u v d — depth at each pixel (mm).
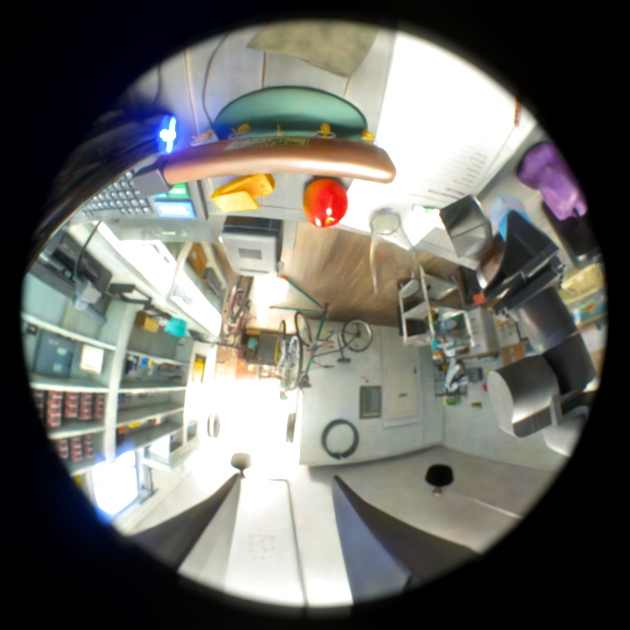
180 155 120
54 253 298
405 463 2679
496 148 138
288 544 952
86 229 332
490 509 855
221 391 3594
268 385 4884
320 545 958
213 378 3122
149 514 794
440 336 1485
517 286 159
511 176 166
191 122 149
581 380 56
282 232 489
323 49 74
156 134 115
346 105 141
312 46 71
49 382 304
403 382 3547
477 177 196
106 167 76
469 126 128
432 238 357
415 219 315
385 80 108
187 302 1409
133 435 975
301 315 3331
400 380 3560
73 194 54
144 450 1111
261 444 3733
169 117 120
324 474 2507
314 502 1704
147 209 255
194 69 81
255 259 456
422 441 3134
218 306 2238
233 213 326
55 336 412
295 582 518
